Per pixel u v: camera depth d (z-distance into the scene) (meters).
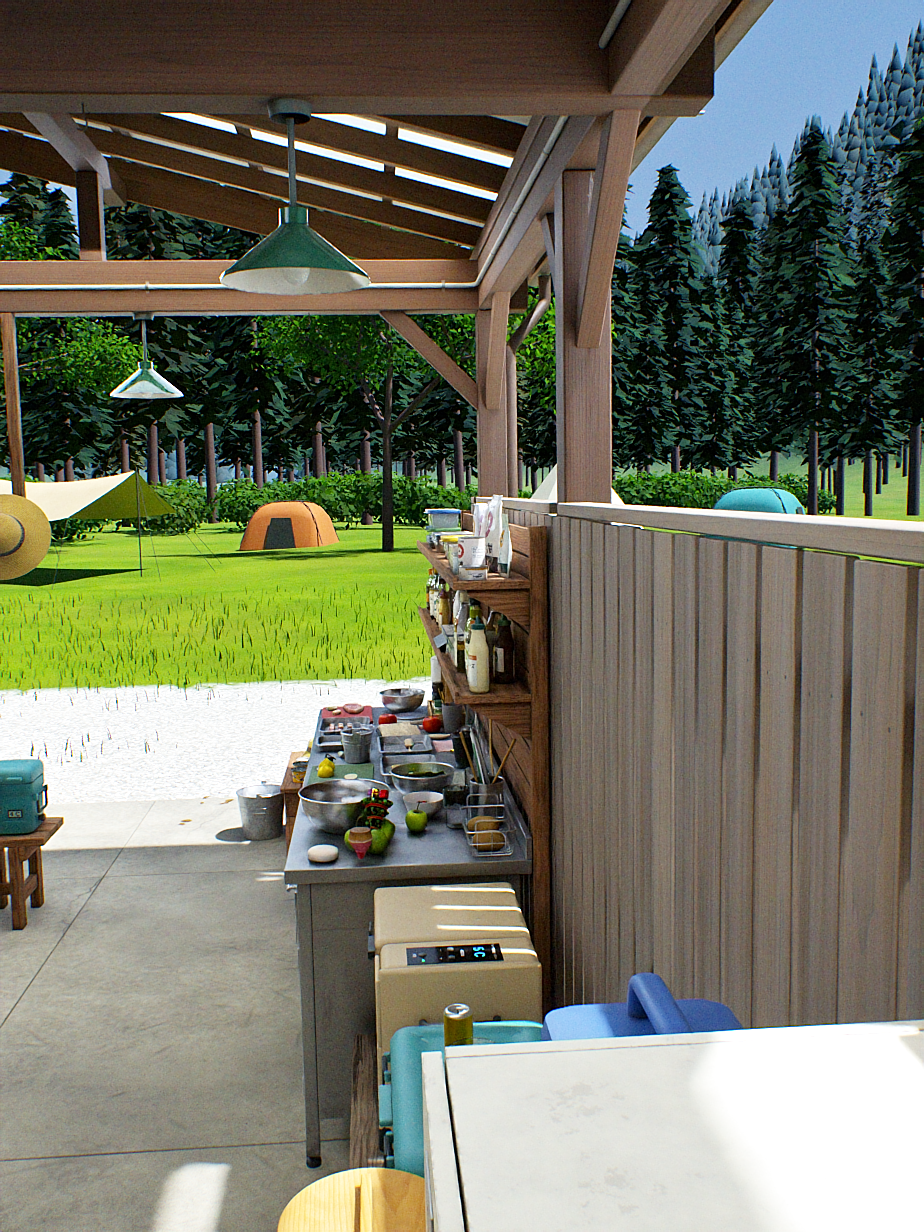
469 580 2.933
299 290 2.389
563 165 2.700
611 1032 1.089
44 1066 3.631
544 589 2.914
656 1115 0.609
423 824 3.236
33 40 2.104
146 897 5.134
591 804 2.436
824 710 1.160
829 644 1.142
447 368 4.840
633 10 1.979
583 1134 0.592
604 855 2.315
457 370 4.844
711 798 1.560
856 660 1.080
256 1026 3.875
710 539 1.538
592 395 2.758
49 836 4.826
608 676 2.223
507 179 3.697
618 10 2.020
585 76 2.190
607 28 2.106
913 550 0.960
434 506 46.027
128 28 2.115
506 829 3.183
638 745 1.985
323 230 5.290
